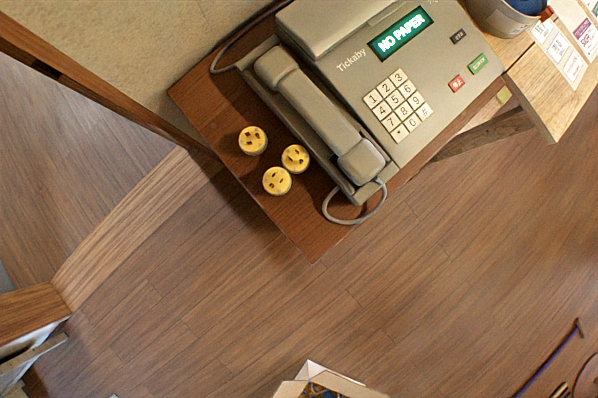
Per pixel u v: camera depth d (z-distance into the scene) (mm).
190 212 1322
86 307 1307
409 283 1313
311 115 461
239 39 552
